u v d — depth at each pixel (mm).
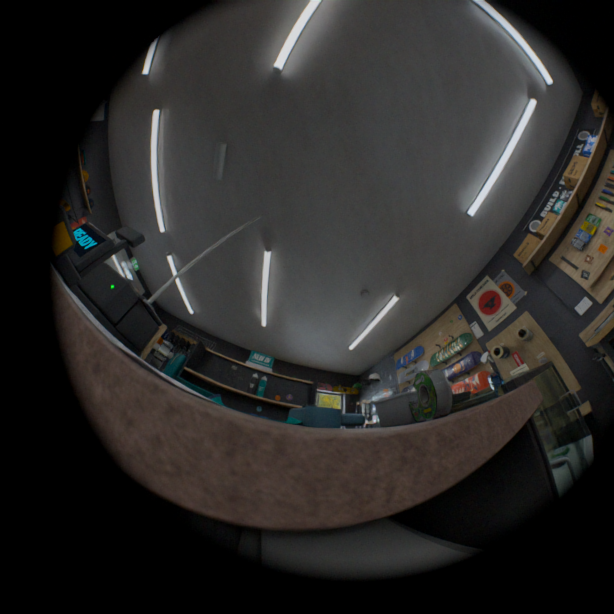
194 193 1079
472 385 1216
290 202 1256
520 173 965
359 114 850
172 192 1012
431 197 1232
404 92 725
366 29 394
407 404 224
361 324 2315
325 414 245
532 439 77
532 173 929
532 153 805
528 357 844
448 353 1704
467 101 688
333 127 909
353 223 1393
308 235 1454
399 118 858
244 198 1193
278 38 389
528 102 499
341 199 1260
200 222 1276
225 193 1139
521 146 801
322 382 3308
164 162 796
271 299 1988
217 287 1867
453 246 1526
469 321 1667
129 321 130
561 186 738
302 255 1586
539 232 907
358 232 1446
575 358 451
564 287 706
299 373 3246
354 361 3204
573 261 640
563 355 557
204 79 453
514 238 1329
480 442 52
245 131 846
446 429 58
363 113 845
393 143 981
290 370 3204
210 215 1247
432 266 1685
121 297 112
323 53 529
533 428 102
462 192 1178
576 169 468
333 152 1027
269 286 1845
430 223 1381
